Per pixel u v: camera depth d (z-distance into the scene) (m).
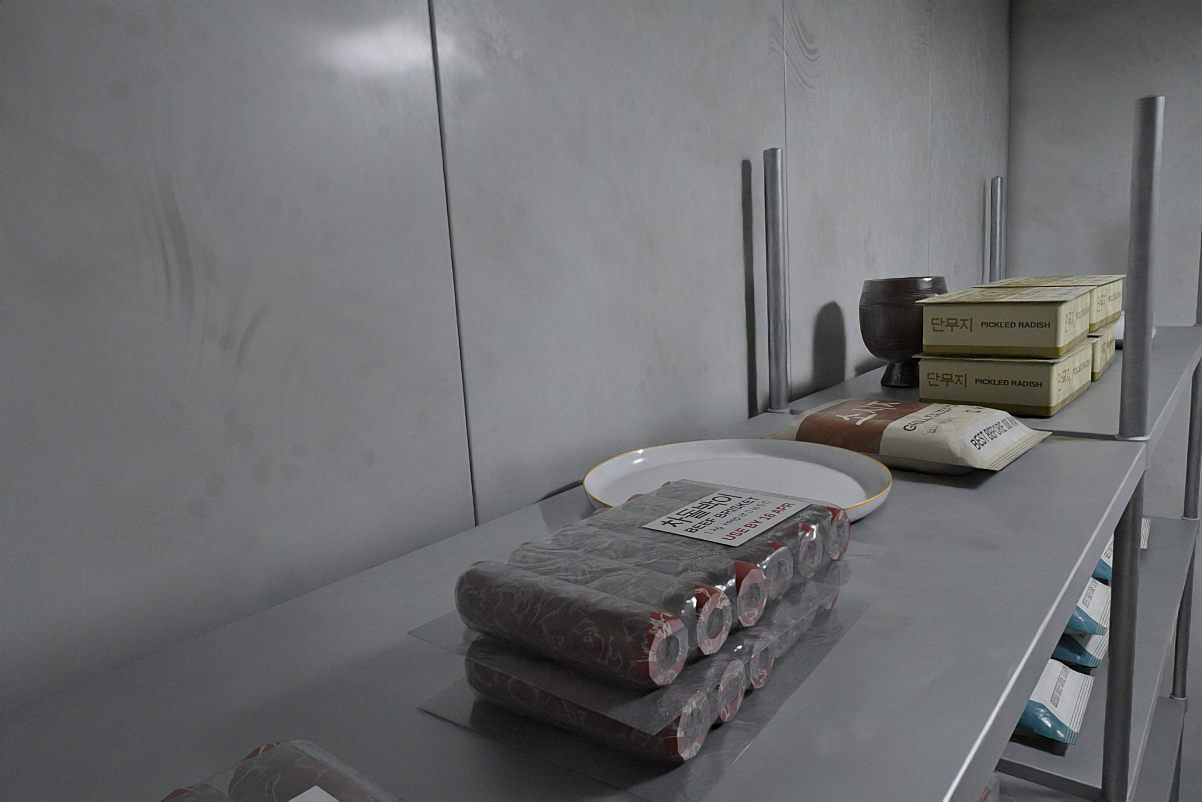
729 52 1.028
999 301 0.985
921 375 1.066
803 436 0.855
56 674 0.484
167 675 0.476
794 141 1.180
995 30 1.956
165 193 0.515
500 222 0.741
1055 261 2.096
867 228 1.412
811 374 1.272
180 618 0.539
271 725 0.417
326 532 0.620
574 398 0.835
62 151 0.470
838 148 1.299
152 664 0.491
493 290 0.739
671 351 0.967
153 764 0.390
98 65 0.482
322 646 0.501
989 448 0.766
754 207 1.101
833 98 1.274
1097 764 1.002
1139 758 1.011
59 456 0.479
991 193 1.926
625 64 0.867
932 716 0.390
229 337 0.553
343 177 0.613
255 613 0.580
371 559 0.654
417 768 0.374
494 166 0.731
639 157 0.896
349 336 0.625
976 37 1.840
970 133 1.849
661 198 0.933
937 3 1.623
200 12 0.525
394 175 0.648
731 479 0.780
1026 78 2.066
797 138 1.187
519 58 0.747
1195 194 1.897
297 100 0.581
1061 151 2.047
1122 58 1.938
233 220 0.550
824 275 1.287
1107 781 0.930
